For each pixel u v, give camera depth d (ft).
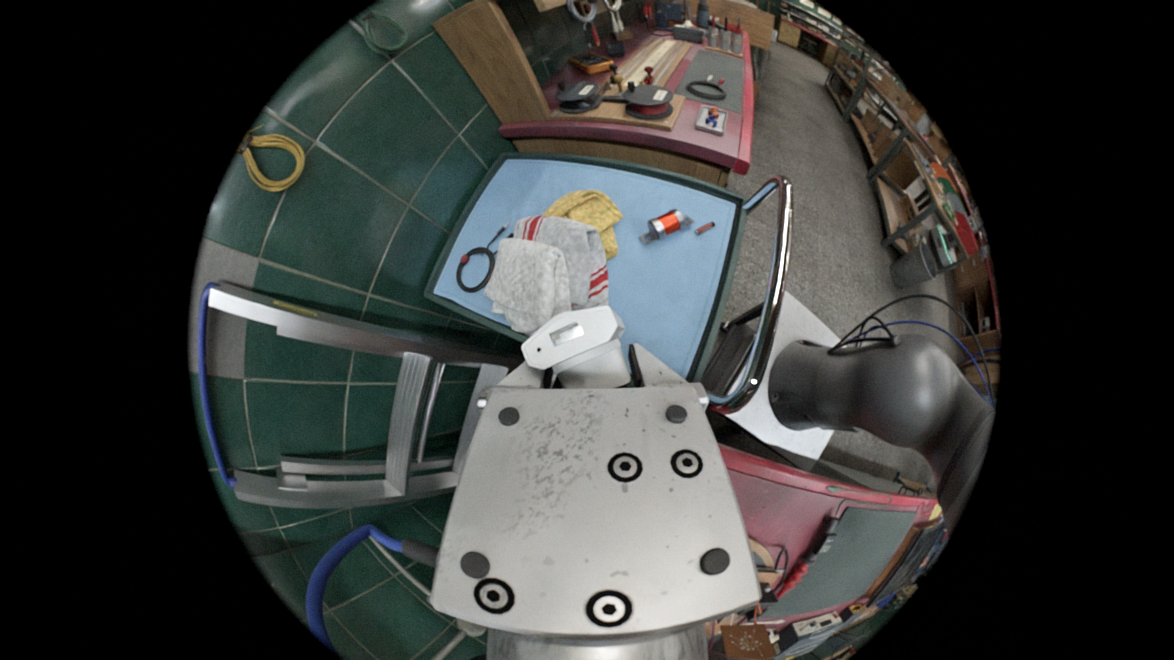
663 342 1.288
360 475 1.315
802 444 1.566
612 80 1.239
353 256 0.975
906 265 2.147
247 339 0.337
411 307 1.598
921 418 0.317
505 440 0.194
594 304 1.356
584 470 0.174
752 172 3.734
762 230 3.615
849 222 3.154
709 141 1.132
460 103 1.043
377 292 1.251
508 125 1.474
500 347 3.059
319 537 0.682
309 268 0.698
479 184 1.635
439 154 1.193
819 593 0.660
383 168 0.879
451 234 1.618
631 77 1.263
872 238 2.964
